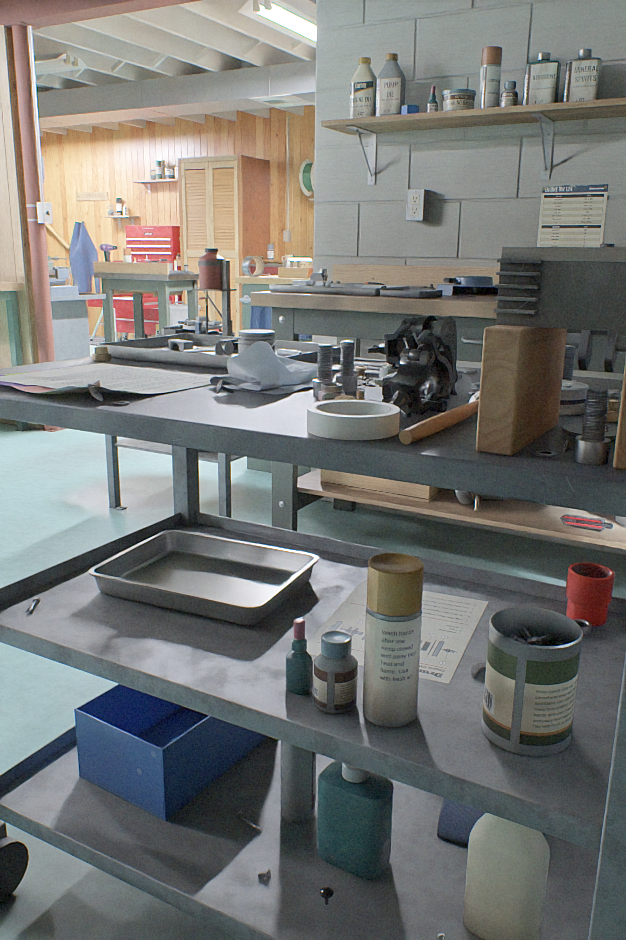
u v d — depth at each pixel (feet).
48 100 22.405
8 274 14.791
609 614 4.106
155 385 3.520
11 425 15.747
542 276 2.317
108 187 30.386
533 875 3.218
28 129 13.862
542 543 9.674
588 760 2.910
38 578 4.325
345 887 3.674
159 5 12.308
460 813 4.123
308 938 3.397
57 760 4.559
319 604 4.174
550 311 2.329
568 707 2.918
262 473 12.572
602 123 8.395
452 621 3.999
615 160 8.416
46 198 32.048
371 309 8.042
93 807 4.178
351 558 4.812
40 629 3.855
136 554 4.585
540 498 2.240
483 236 9.271
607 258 2.221
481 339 7.727
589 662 3.615
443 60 9.038
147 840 3.949
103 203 30.682
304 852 3.885
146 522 10.220
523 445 2.465
